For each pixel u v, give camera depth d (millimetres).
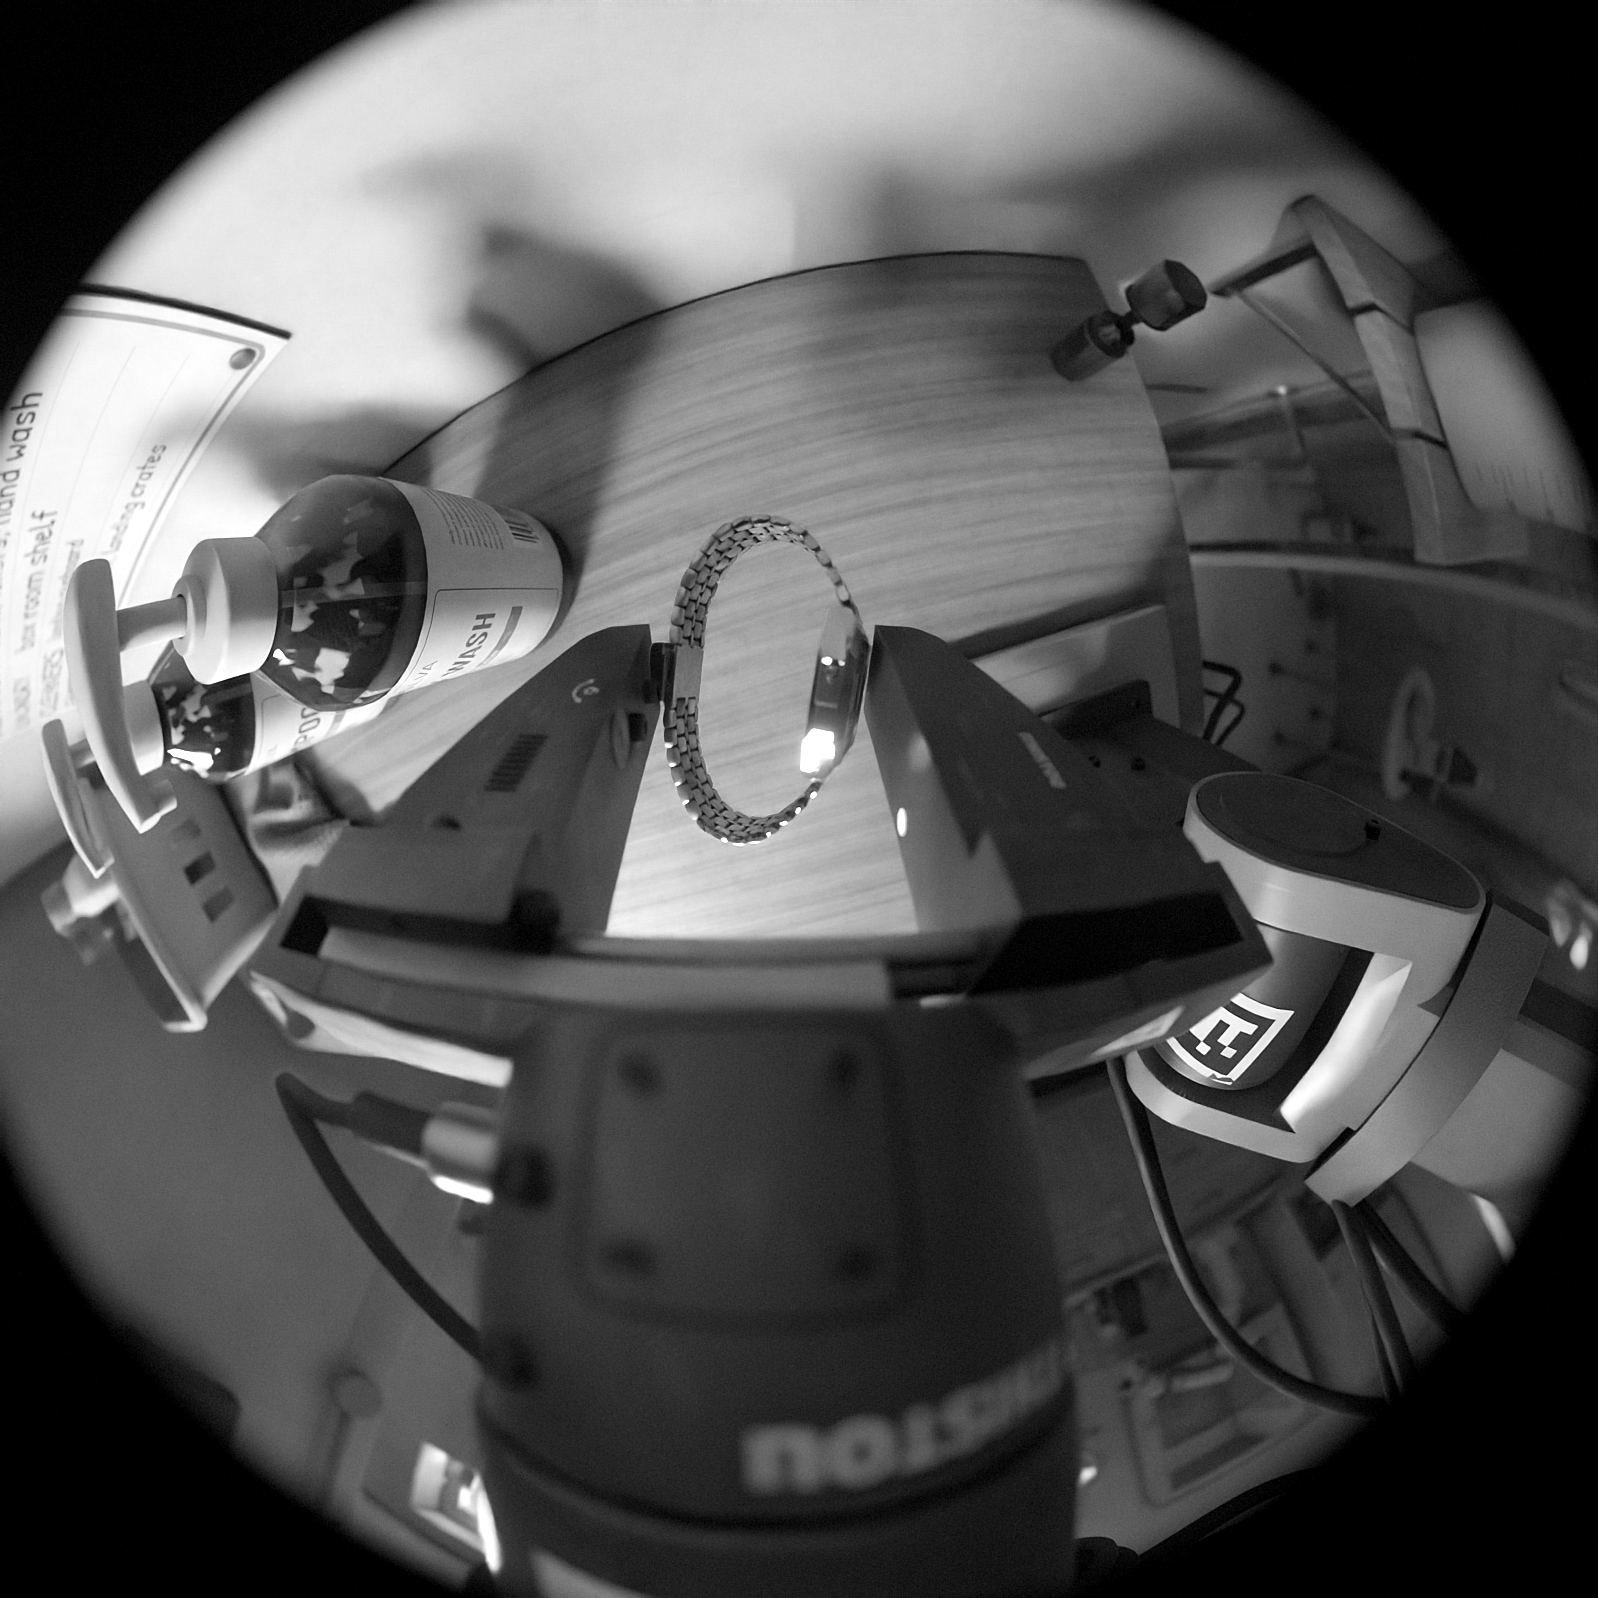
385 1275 313
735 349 152
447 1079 649
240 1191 196
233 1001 324
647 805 225
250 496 104
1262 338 145
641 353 151
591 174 57
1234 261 75
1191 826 94
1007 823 66
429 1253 409
